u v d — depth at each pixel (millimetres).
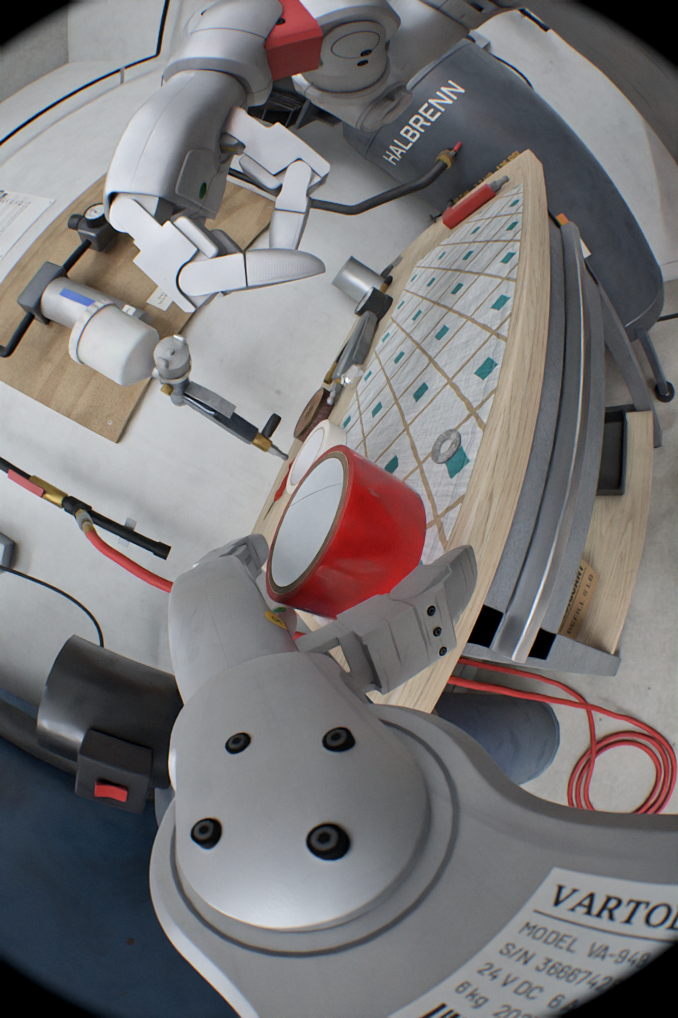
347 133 426
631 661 494
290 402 642
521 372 168
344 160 645
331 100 95
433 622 99
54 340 423
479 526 155
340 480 233
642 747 336
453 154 334
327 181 631
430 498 189
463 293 256
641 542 480
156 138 51
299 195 95
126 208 69
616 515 563
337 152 633
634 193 357
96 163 366
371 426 319
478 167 372
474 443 172
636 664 477
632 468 551
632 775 317
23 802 164
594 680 565
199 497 584
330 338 668
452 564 119
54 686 218
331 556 153
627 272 407
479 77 169
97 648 307
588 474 309
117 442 507
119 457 518
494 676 857
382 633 92
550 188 338
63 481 474
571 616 516
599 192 292
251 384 609
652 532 572
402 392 288
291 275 102
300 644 97
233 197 527
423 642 98
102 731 226
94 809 244
